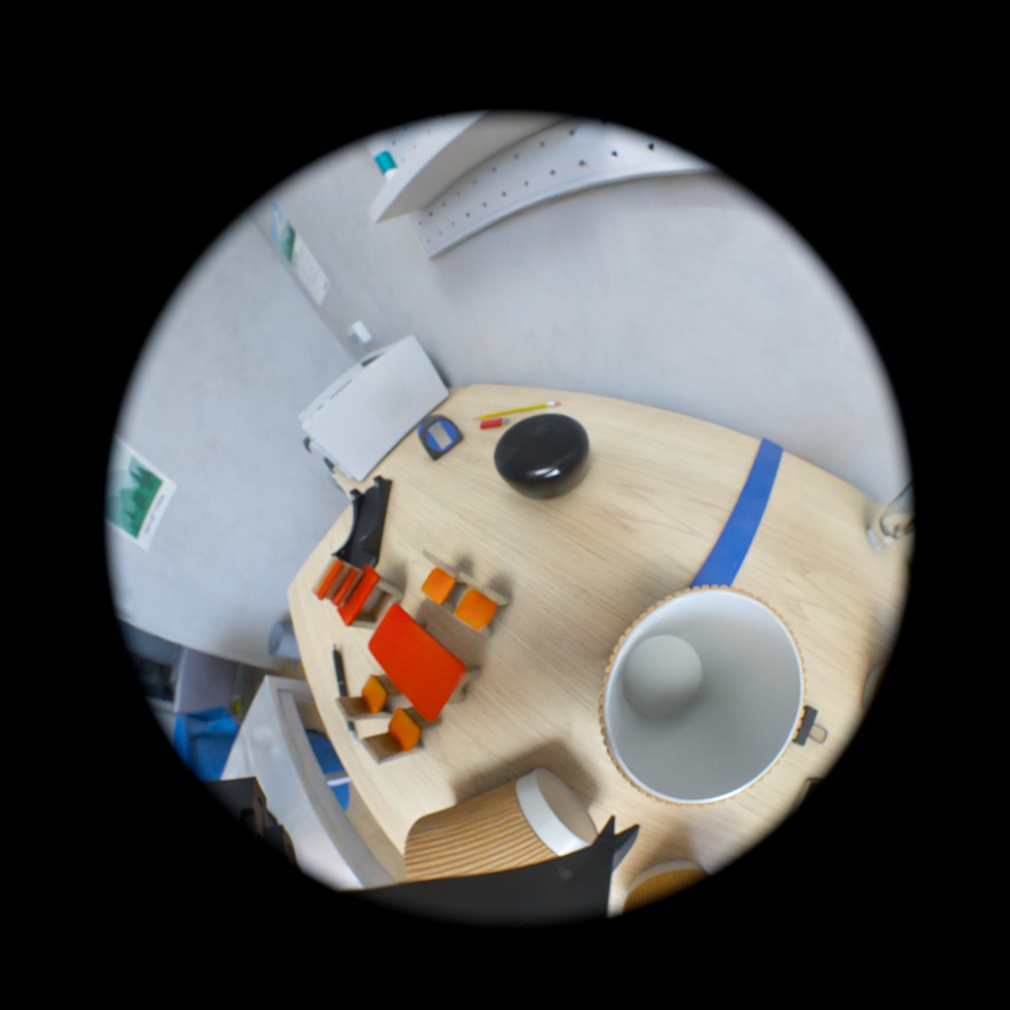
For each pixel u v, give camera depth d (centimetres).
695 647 14.9
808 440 17.9
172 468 48.4
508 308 35.0
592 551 23.8
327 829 10.6
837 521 13.5
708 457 24.2
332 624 30.4
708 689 12.4
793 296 9.0
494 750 16.5
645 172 7.4
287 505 103.4
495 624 23.2
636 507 24.5
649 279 19.0
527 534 27.5
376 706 18.3
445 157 8.8
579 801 11.8
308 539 119.2
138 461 32.4
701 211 8.8
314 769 17.5
